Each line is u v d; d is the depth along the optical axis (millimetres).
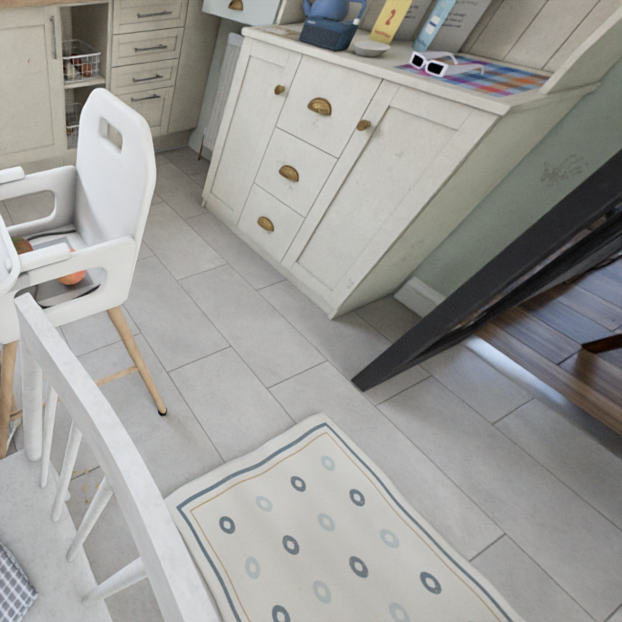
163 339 1377
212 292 1544
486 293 821
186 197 2066
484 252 1209
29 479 623
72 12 2078
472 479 1025
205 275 1618
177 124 2295
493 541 925
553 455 1067
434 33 1034
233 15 1619
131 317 1456
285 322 1426
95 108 700
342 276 1312
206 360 1309
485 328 1393
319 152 1246
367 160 1116
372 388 1224
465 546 917
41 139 2010
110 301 771
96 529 954
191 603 192
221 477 1027
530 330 1383
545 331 1379
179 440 1112
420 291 1412
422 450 1082
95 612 503
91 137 746
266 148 1450
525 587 861
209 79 2147
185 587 196
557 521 952
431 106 928
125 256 684
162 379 1258
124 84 1979
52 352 303
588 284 1548
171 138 2430
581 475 1028
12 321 685
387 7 1155
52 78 1801
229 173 1697
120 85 1974
